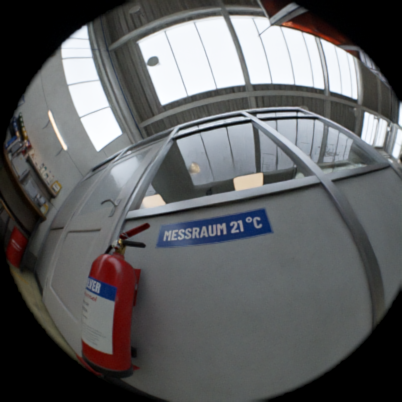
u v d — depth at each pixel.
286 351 0.112
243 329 0.203
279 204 0.448
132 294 0.245
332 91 2.700
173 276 0.357
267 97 3.775
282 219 0.403
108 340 0.095
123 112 3.224
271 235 0.376
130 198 0.708
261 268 0.315
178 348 0.178
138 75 2.969
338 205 0.338
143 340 0.192
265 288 0.270
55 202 1.217
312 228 0.340
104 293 0.179
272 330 0.177
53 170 1.179
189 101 4.006
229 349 0.164
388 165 0.283
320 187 0.437
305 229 0.348
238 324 0.217
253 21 1.307
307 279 0.242
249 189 0.523
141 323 0.240
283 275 0.279
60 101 0.919
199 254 0.396
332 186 0.395
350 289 0.147
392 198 0.188
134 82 3.147
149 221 0.558
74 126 1.563
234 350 0.159
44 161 0.937
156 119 4.040
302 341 0.116
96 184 1.202
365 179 0.354
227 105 4.144
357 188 0.350
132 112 3.856
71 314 0.190
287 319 0.186
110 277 0.216
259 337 0.173
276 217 0.415
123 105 3.159
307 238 0.325
